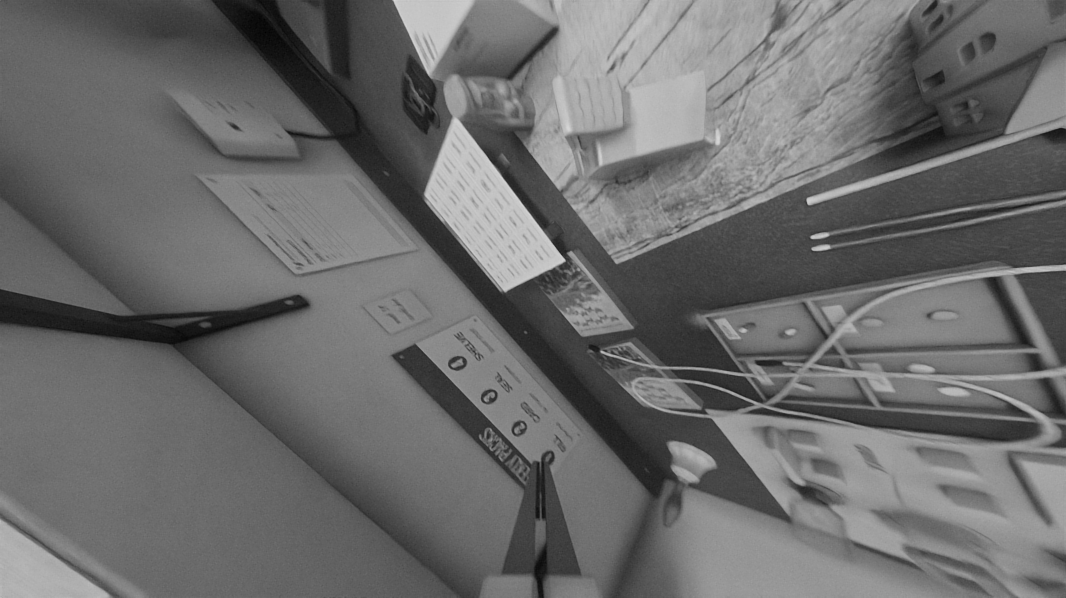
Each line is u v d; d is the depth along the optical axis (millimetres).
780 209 194
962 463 207
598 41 197
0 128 247
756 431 333
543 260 321
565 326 460
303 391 304
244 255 317
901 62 131
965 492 226
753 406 310
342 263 374
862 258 184
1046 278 145
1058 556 217
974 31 92
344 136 420
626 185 249
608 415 561
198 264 292
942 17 111
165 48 348
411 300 408
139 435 149
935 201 151
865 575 338
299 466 265
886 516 294
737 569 399
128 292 256
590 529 454
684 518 500
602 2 183
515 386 465
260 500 183
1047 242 138
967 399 194
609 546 464
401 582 241
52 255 222
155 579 103
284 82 426
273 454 244
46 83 275
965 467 204
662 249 267
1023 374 161
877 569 338
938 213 150
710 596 385
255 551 148
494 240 356
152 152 303
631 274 309
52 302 155
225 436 210
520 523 93
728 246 230
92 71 298
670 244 259
